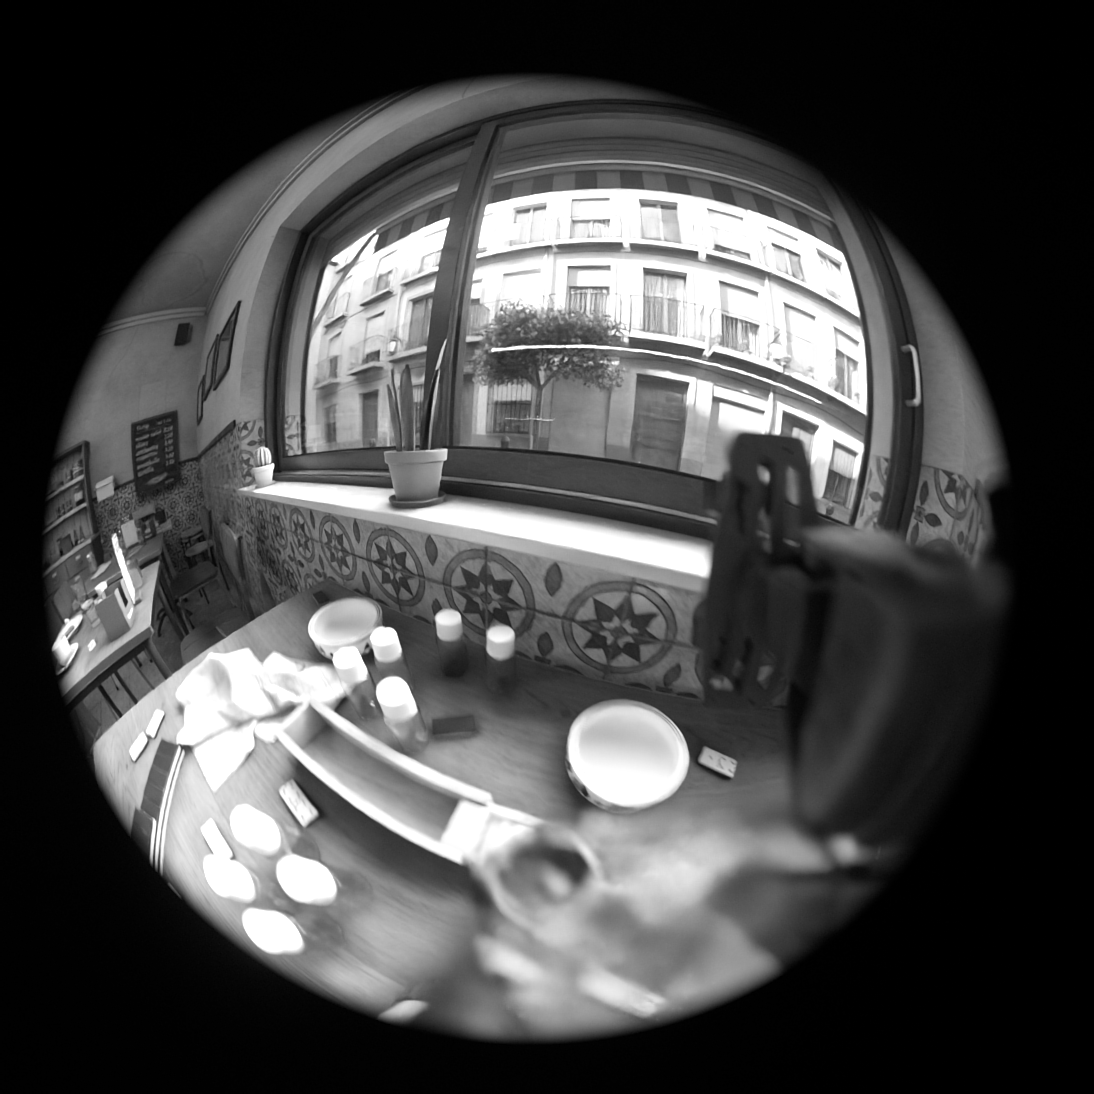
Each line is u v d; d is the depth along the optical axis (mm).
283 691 218
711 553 116
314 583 647
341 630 367
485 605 422
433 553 420
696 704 296
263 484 657
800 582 54
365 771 187
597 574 337
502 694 315
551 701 310
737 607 112
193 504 1393
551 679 344
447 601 449
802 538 56
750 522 105
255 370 564
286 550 669
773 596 68
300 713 188
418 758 220
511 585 389
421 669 337
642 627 342
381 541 458
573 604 366
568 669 414
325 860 90
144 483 716
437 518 363
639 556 289
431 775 170
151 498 846
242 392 555
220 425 728
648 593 322
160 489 940
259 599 1122
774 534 99
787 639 55
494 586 401
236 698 176
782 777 165
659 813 171
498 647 284
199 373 896
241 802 93
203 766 93
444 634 304
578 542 314
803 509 89
